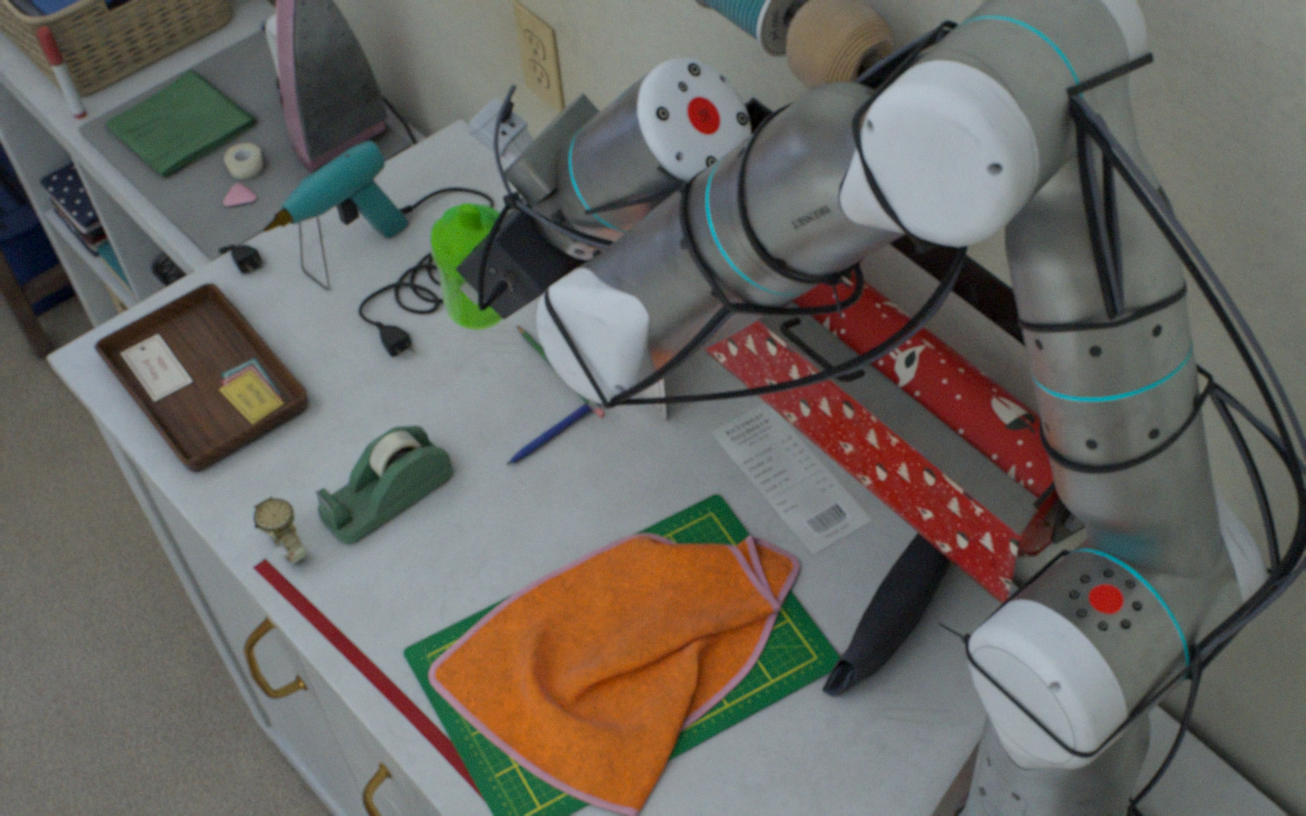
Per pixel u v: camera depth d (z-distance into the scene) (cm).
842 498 169.5
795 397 151.5
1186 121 112.9
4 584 272.2
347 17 218.1
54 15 208.5
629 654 156.5
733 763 152.4
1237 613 111.5
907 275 150.4
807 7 124.2
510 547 166.3
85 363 180.6
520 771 151.7
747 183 102.0
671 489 170.3
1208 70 108.8
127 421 175.9
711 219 105.5
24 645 265.5
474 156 198.9
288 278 187.6
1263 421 124.5
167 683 261.3
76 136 216.1
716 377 178.9
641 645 157.0
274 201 207.3
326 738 193.9
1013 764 121.6
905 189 91.6
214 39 227.1
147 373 178.7
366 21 213.9
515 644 158.9
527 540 166.8
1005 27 90.7
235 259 186.2
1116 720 110.0
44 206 263.2
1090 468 106.0
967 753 152.8
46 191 258.2
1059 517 133.7
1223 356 123.7
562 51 177.0
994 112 86.8
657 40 160.6
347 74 202.0
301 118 201.5
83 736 256.0
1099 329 99.3
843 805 149.9
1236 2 103.8
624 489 170.4
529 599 162.1
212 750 254.5
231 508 169.3
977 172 87.8
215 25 227.4
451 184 196.2
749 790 150.8
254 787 250.9
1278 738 147.1
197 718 257.7
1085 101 90.6
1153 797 150.2
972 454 134.6
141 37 220.1
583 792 150.0
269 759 253.6
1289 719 144.1
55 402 294.3
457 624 160.8
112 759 253.7
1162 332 100.4
